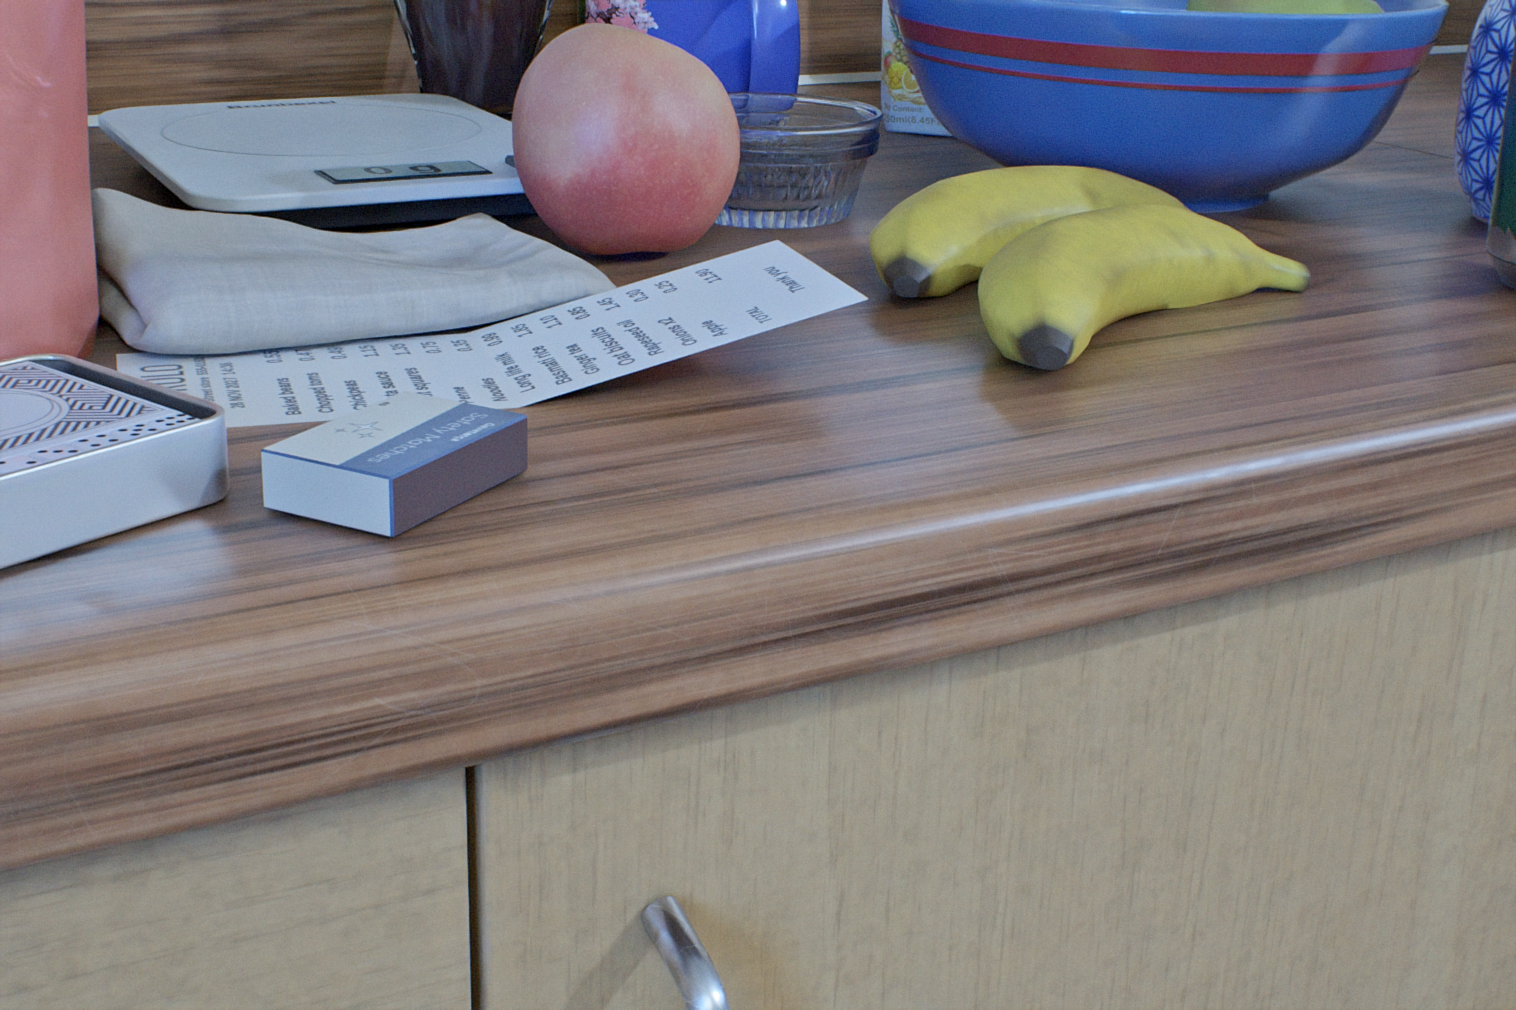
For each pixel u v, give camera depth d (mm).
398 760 395
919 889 509
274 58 952
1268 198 815
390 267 578
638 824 456
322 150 755
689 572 419
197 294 539
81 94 525
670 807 460
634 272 661
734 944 482
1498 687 612
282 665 376
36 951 389
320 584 397
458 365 549
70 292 528
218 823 401
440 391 525
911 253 619
